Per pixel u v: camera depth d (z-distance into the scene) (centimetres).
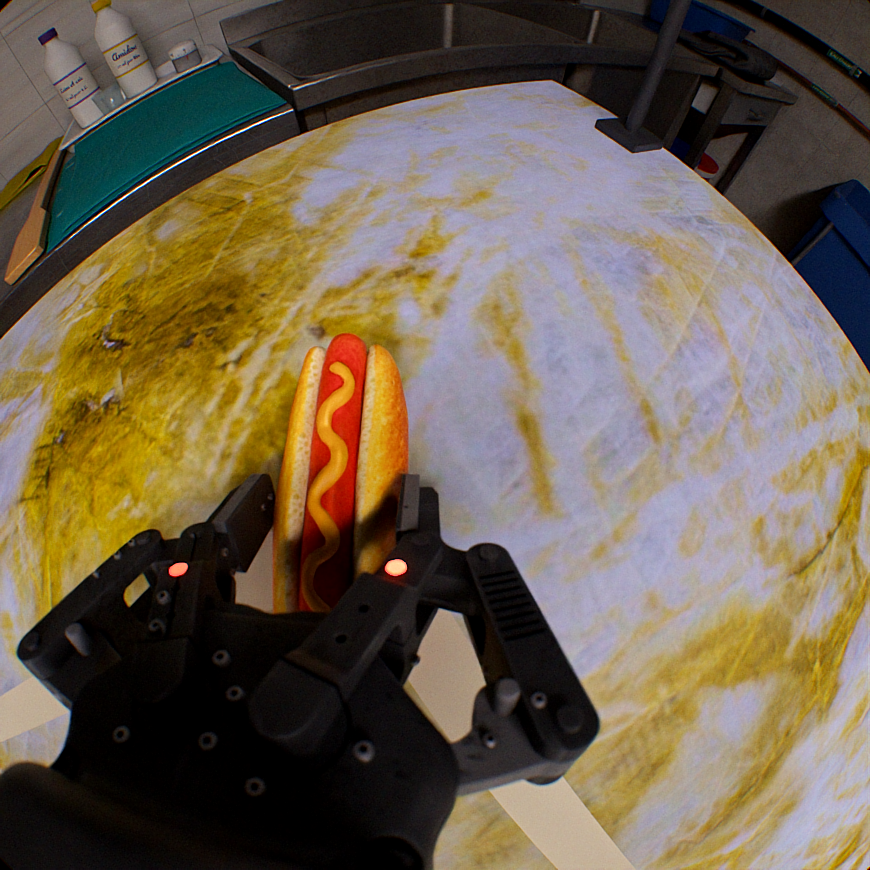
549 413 19.2
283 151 27.7
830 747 11.4
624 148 28.8
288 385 19.6
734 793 11.6
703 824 11.1
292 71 57.2
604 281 22.3
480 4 57.5
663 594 16.1
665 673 14.8
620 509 17.6
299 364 20.0
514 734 5.4
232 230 24.0
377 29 56.2
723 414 19.4
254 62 39.7
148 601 8.9
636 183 26.6
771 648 14.7
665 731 13.7
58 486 17.4
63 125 38.9
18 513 16.5
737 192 117.4
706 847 10.3
